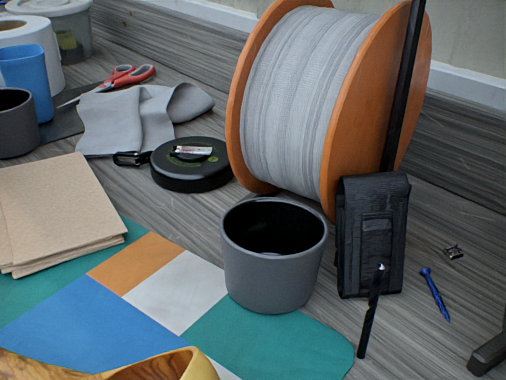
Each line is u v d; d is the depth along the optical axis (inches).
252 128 16.31
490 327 15.11
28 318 15.78
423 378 13.69
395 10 14.21
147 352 14.54
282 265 14.08
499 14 19.07
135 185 22.48
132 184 22.55
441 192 21.32
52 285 17.01
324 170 14.45
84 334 15.17
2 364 12.77
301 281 14.82
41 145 25.86
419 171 22.09
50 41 30.24
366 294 15.96
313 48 15.08
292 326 15.21
